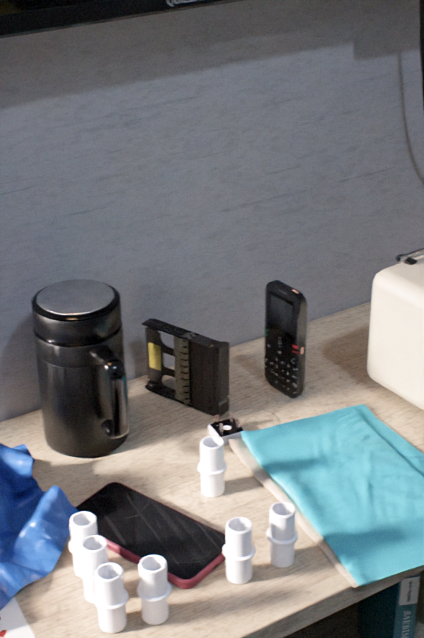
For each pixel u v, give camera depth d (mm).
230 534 920
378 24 1217
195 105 1133
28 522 977
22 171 1060
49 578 954
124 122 1097
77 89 1054
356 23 1200
